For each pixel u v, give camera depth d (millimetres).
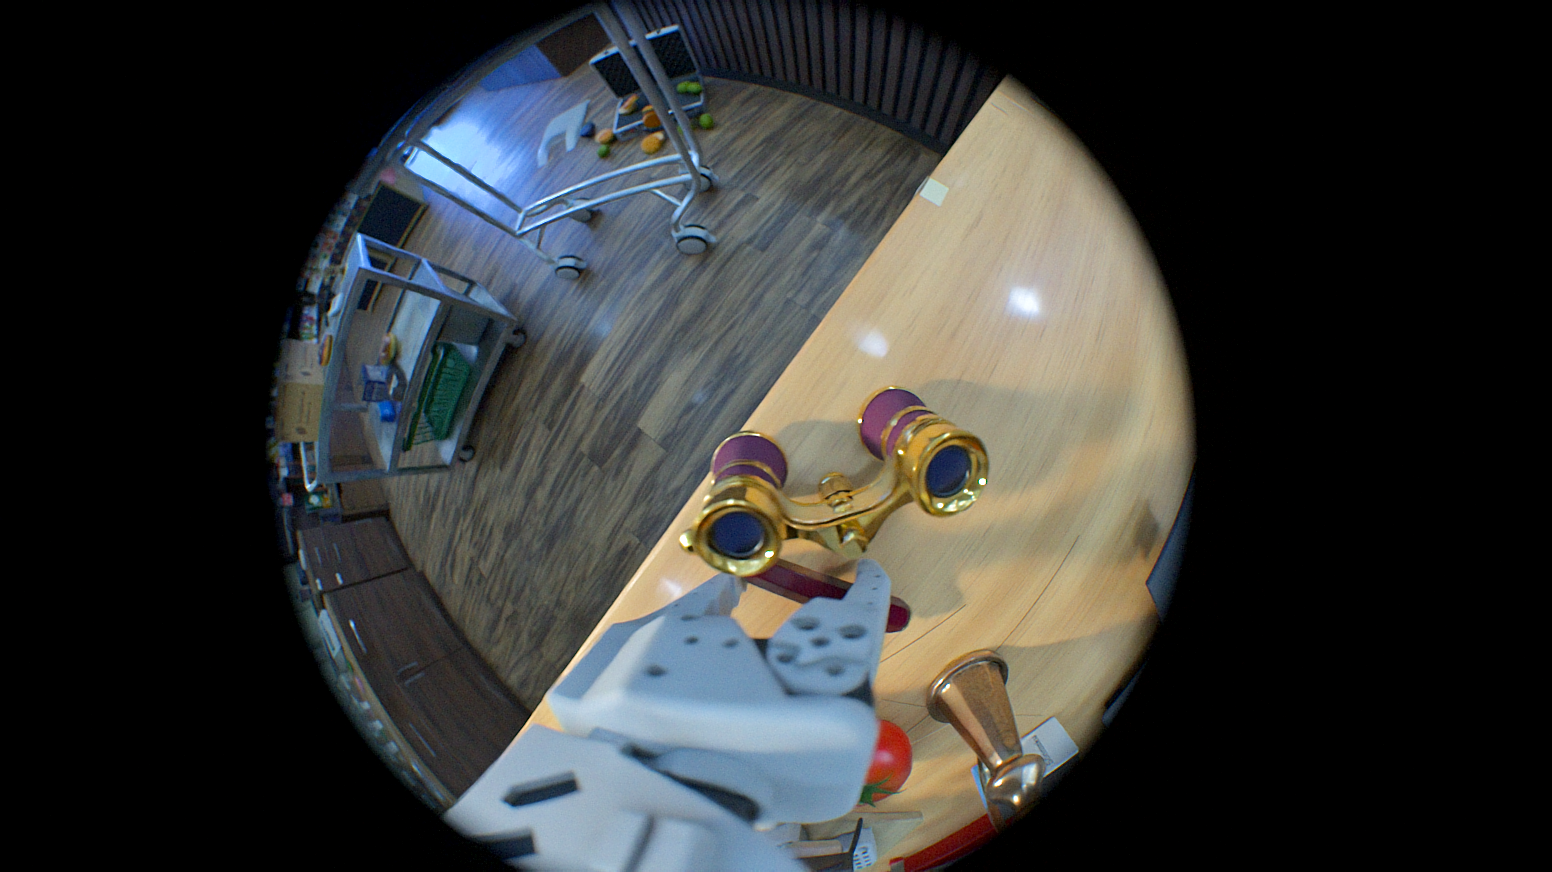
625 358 1091
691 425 1044
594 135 1131
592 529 1142
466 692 1107
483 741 938
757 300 986
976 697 99
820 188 918
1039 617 112
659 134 1019
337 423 1532
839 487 116
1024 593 115
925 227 122
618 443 1105
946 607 126
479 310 861
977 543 123
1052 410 111
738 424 1011
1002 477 119
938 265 122
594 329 1119
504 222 1262
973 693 102
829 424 138
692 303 1033
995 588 120
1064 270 102
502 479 1251
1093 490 104
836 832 127
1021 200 105
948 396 125
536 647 1263
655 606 159
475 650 1411
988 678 104
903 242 126
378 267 1532
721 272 1008
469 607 1388
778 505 99
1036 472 114
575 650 1201
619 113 1014
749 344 996
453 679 1108
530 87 1312
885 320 130
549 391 1172
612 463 1112
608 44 1139
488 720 1065
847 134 875
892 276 128
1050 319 108
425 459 1435
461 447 1139
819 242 933
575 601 1181
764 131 948
